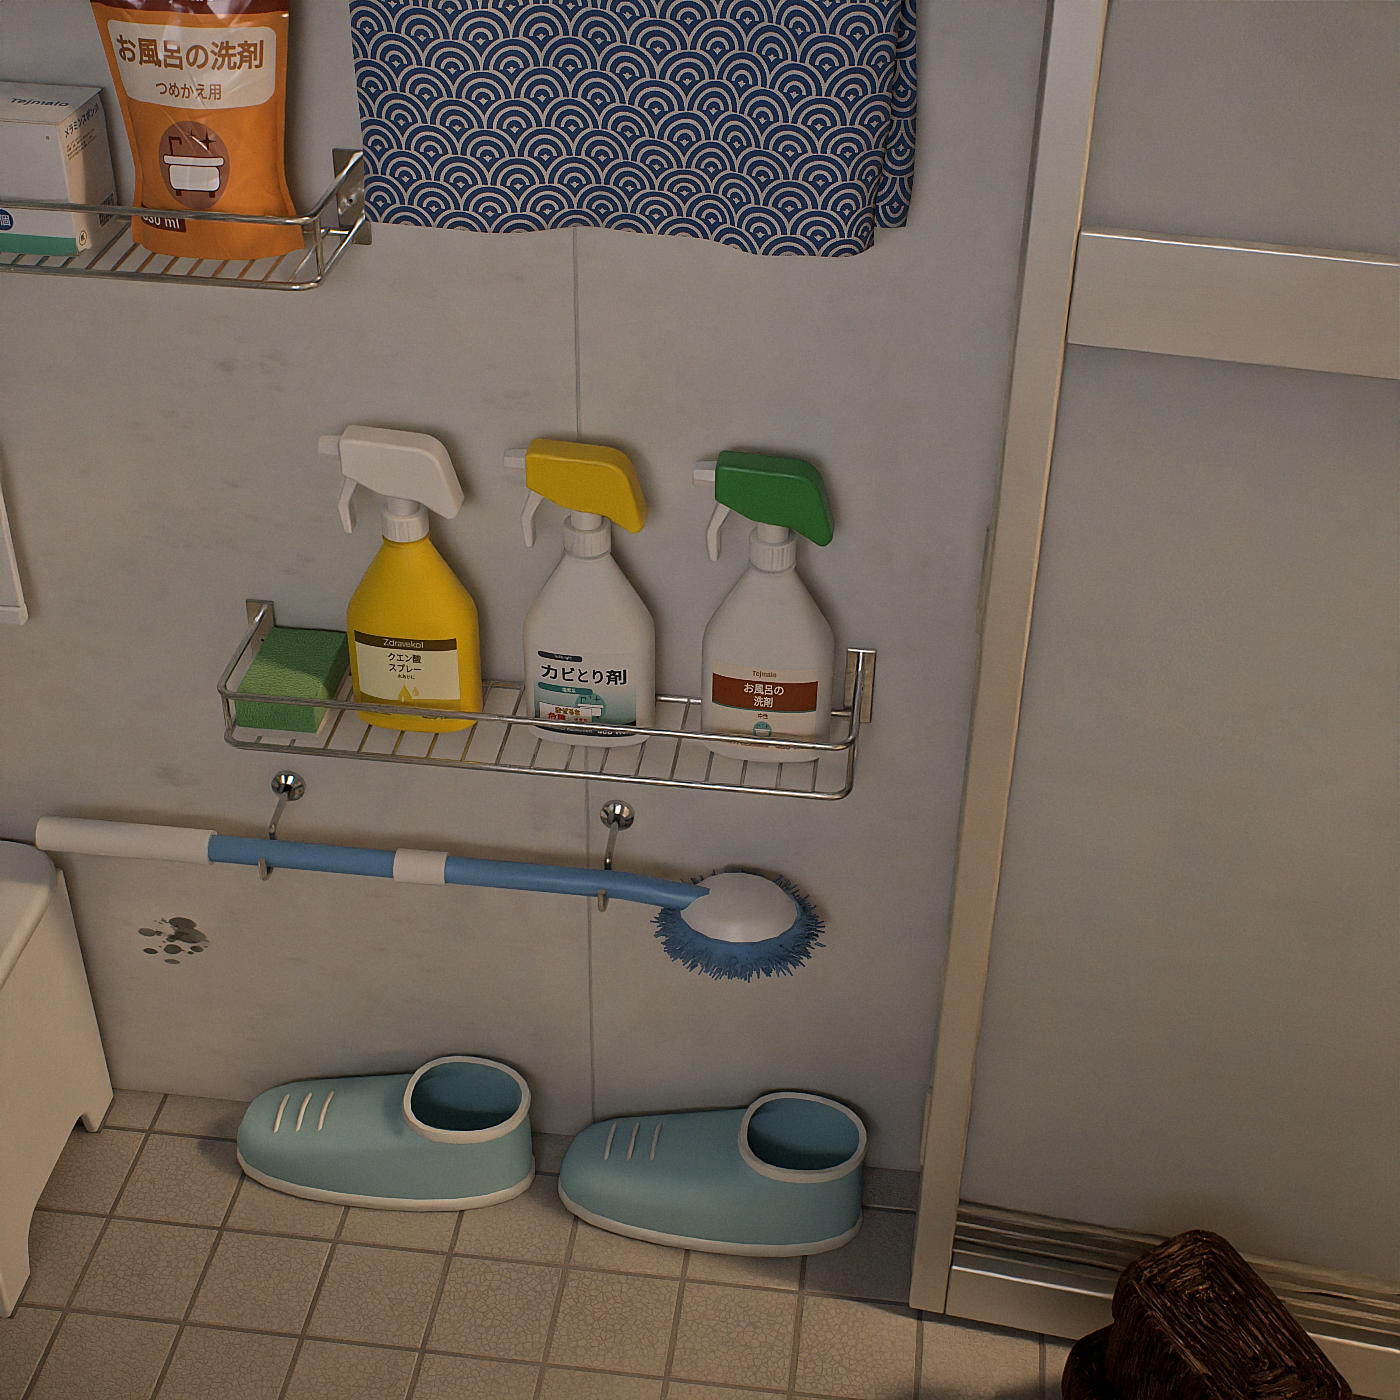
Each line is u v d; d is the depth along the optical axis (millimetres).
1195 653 1309
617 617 1453
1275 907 1405
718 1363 1669
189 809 1707
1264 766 1344
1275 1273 1609
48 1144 1744
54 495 1548
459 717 1474
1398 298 1144
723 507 1407
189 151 1293
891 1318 1708
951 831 1621
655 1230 1760
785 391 1424
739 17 1214
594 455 1400
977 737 1371
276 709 1502
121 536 1561
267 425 1491
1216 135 1127
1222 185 1142
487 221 1294
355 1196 1789
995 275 1358
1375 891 1379
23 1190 1697
